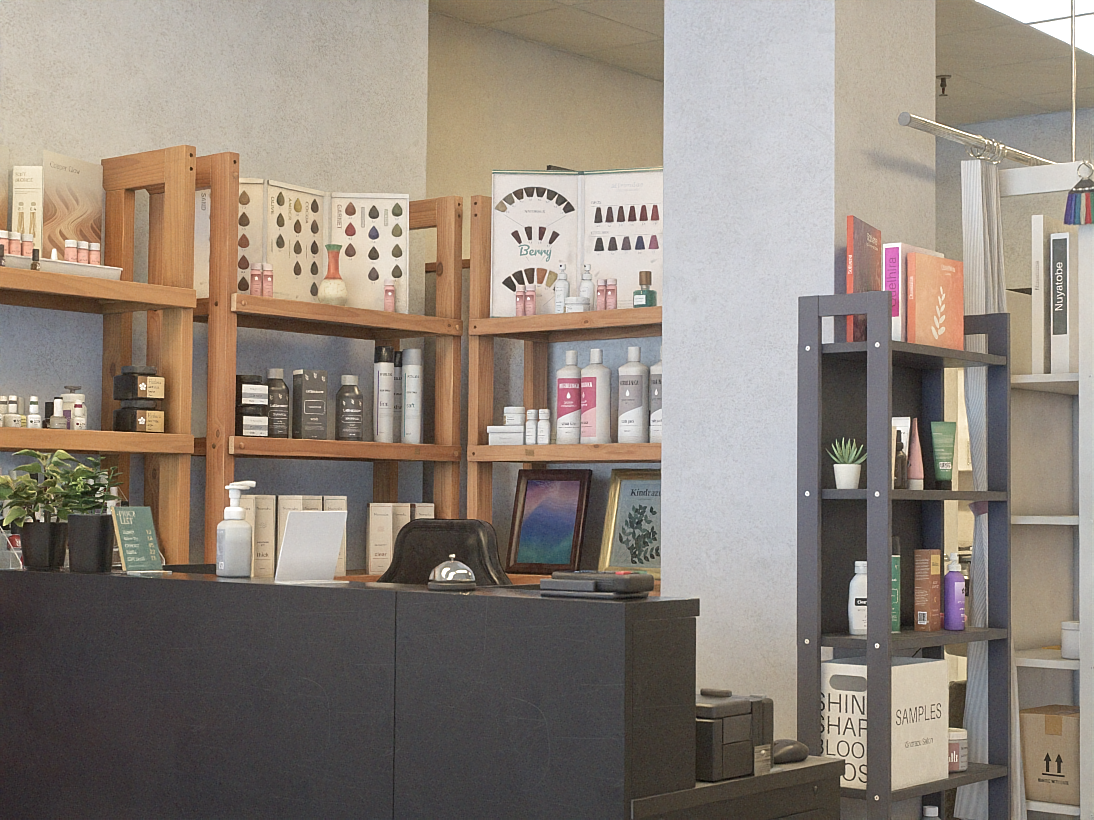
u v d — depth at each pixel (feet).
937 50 24.422
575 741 9.843
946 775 14.022
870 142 14.813
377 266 16.976
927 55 15.575
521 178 17.459
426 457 17.019
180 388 14.998
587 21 23.110
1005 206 28.665
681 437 15.181
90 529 12.775
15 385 15.149
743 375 14.825
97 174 15.530
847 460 13.733
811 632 13.693
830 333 14.337
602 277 17.355
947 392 29.260
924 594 14.366
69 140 15.606
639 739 9.740
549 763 9.948
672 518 15.205
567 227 17.450
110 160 15.691
